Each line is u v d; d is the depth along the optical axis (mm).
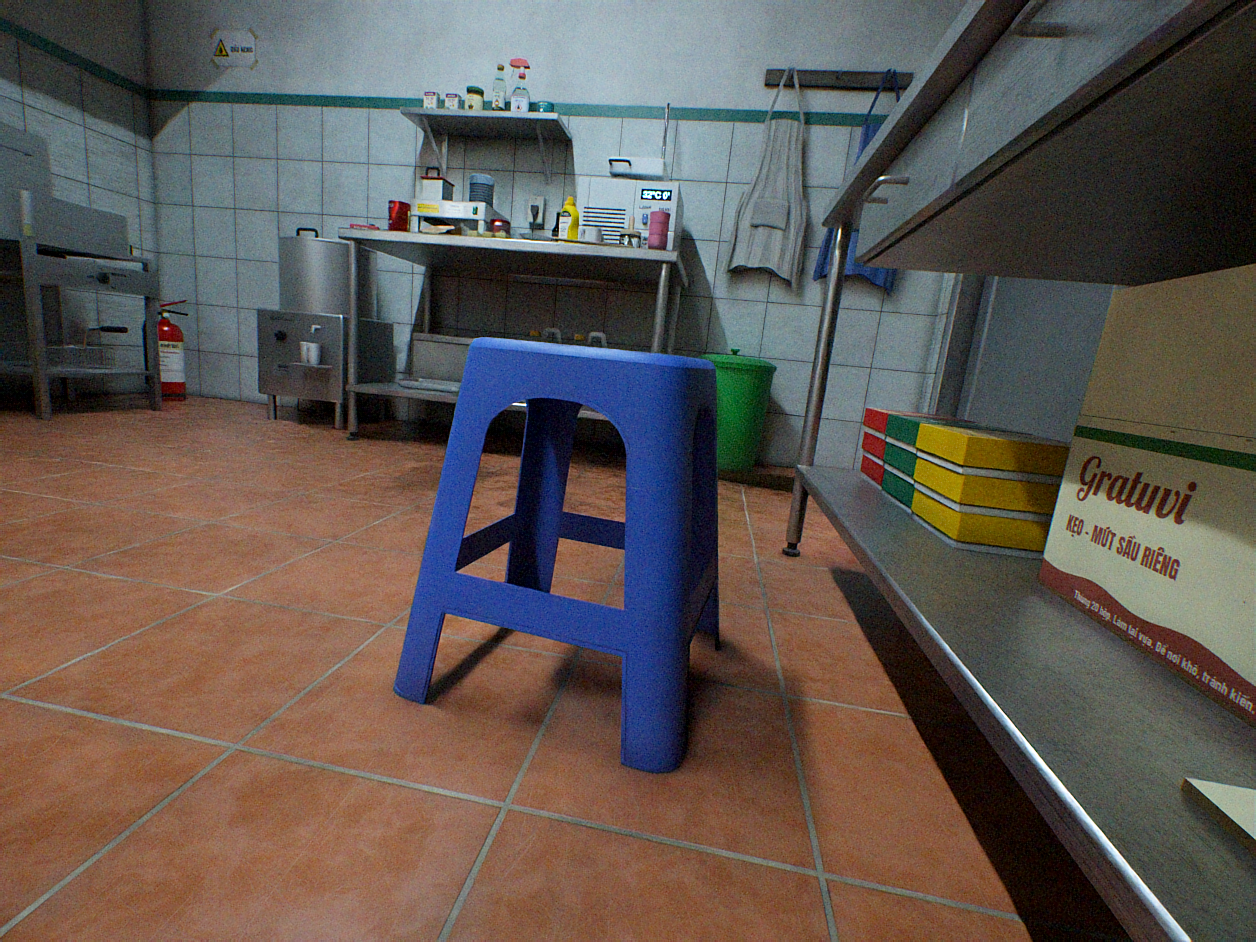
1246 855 295
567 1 2627
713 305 2742
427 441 2557
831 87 2511
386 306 3011
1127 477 572
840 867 544
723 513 1810
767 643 976
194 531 1227
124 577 986
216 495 1489
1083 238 764
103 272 2333
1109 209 640
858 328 2655
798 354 2718
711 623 984
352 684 751
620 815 580
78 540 1122
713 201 2663
